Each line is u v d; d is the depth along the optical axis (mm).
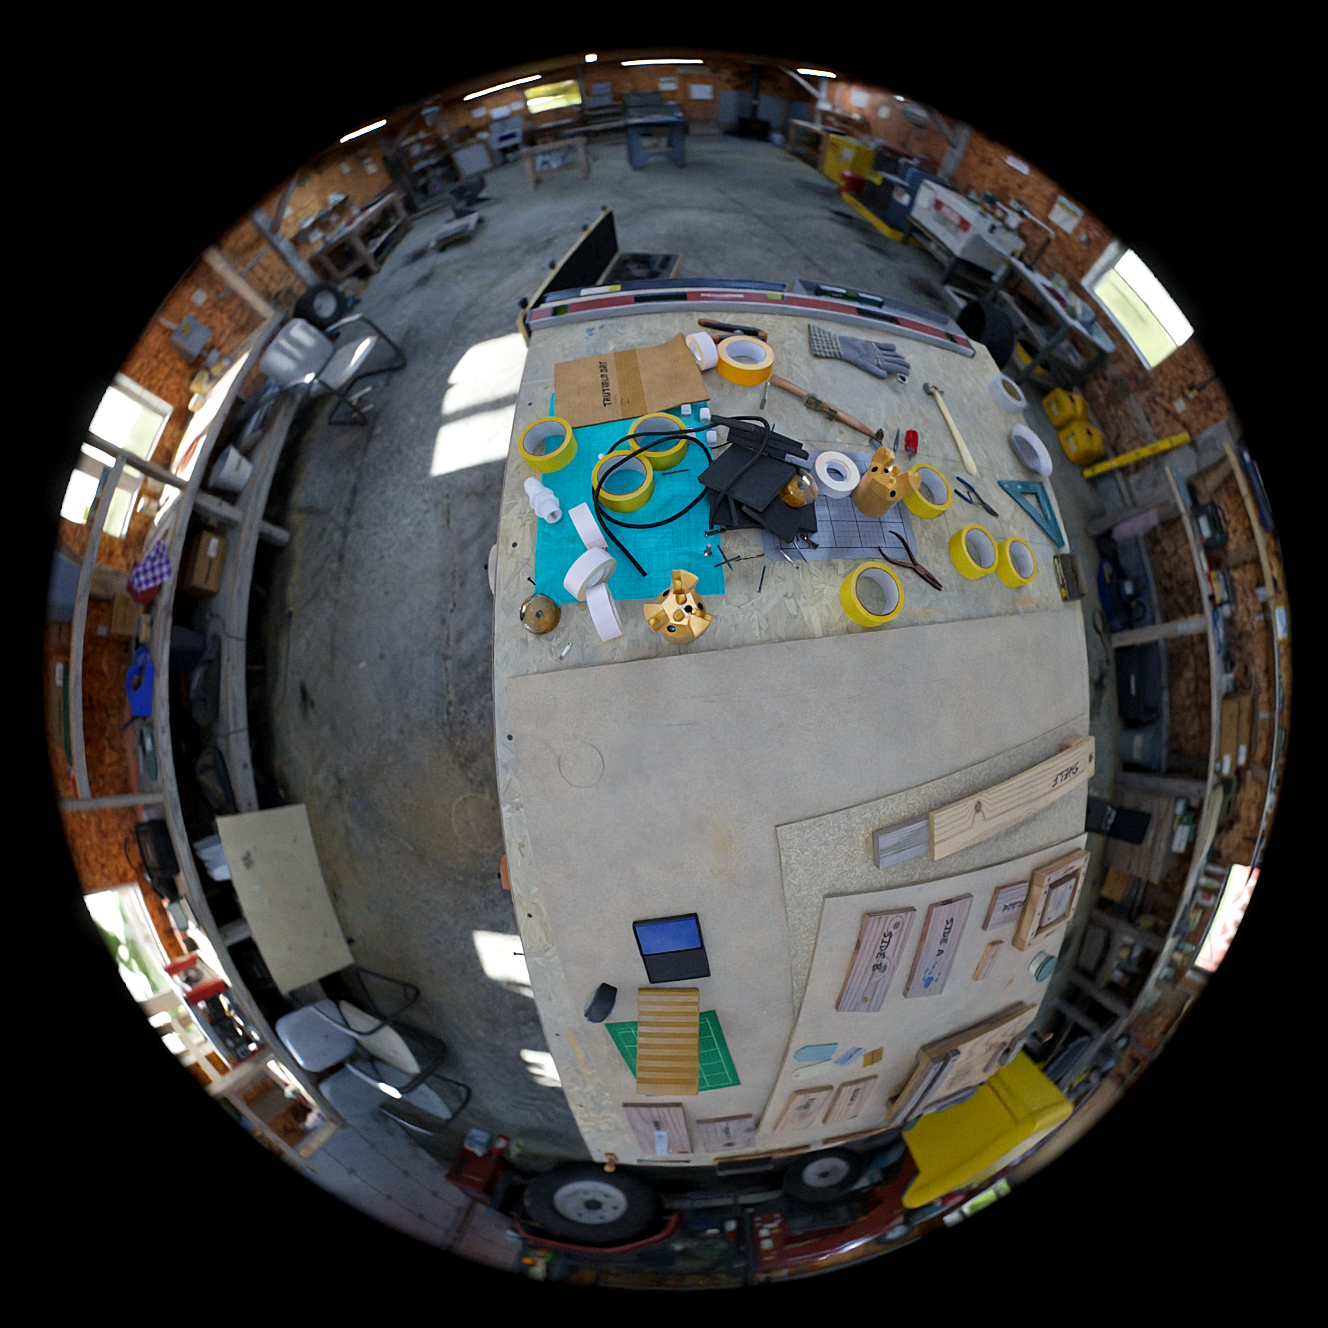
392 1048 1112
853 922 585
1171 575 1070
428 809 1625
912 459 677
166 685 798
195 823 1217
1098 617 1548
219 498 1311
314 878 1550
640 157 1837
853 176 1534
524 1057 1504
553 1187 985
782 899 619
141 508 641
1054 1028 1261
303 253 1076
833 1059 554
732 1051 593
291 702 1698
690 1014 570
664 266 1767
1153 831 973
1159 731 1175
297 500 1802
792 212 1882
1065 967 1353
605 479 685
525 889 648
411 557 1713
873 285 1768
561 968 634
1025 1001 525
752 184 1962
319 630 1716
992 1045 459
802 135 1565
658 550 678
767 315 716
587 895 632
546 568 685
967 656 635
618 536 683
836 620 661
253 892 1097
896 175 1117
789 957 609
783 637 662
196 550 1074
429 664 1670
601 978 619
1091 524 1528
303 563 1756
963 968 558
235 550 1307
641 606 675
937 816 560
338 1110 624
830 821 616
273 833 1372
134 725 718
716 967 613
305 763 1669
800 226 1853
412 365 1834
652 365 706
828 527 669
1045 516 647
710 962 615
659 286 766
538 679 661
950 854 553
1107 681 1517
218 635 1252
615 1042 601
